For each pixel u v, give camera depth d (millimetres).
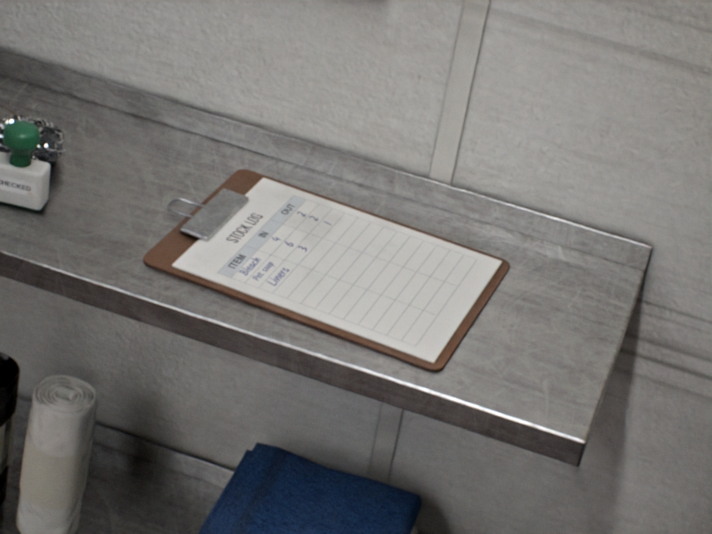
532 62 1669
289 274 1605
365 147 1777
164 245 1617
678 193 1685
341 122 1772
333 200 1746
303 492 1898
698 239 1702
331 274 1617
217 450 2045
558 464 1891
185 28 1779
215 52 1781
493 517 1957
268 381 1969
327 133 1784
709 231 1694
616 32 1626
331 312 1560
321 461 2001
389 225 1716
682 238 1708
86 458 1890
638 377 1803
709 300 1731
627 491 1878
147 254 1598
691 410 1801
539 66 1669
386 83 1733
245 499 1865
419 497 1921
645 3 1603
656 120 1656
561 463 1889
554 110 1686
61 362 2059
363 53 1725
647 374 1798
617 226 1725
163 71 1813
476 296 1626
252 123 1808
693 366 1775
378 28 1706
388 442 1951
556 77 1668
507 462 1913
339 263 1637
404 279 1631
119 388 2049
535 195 1739
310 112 1778
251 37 1758
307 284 1595
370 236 1691
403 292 1610
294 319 1547
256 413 1998
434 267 1659
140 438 2077
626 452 1854
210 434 2037
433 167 1758
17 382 1878
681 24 1601
